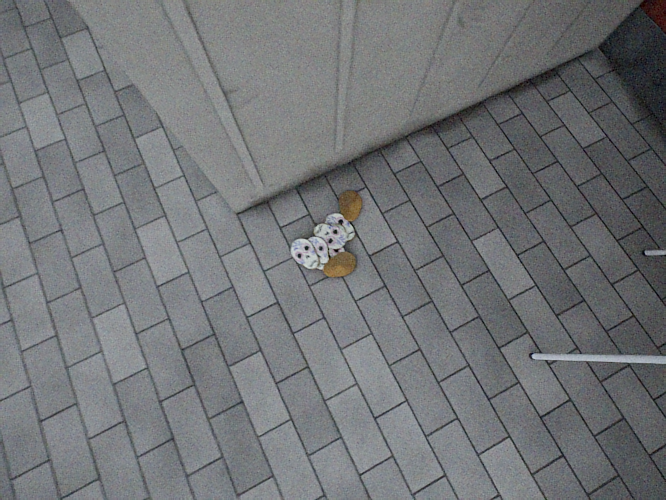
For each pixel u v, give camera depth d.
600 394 0.992
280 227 1.112
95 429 0.970
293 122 0.813
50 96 1.235
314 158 1.030
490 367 1.009
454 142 1.190
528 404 0.985
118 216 1.124
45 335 1.032
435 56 0.830
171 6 0.444
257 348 1.024
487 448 0.957
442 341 1.027
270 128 0.792
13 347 1.023
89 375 1.004
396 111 1.003
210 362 1.014
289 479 0.940
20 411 0.981
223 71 0.583
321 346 1.023
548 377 1.003
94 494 0.931
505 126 1.206
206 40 0.516
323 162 1.083
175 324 1.041
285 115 0.774
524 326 1.038
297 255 1.076
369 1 0.593
